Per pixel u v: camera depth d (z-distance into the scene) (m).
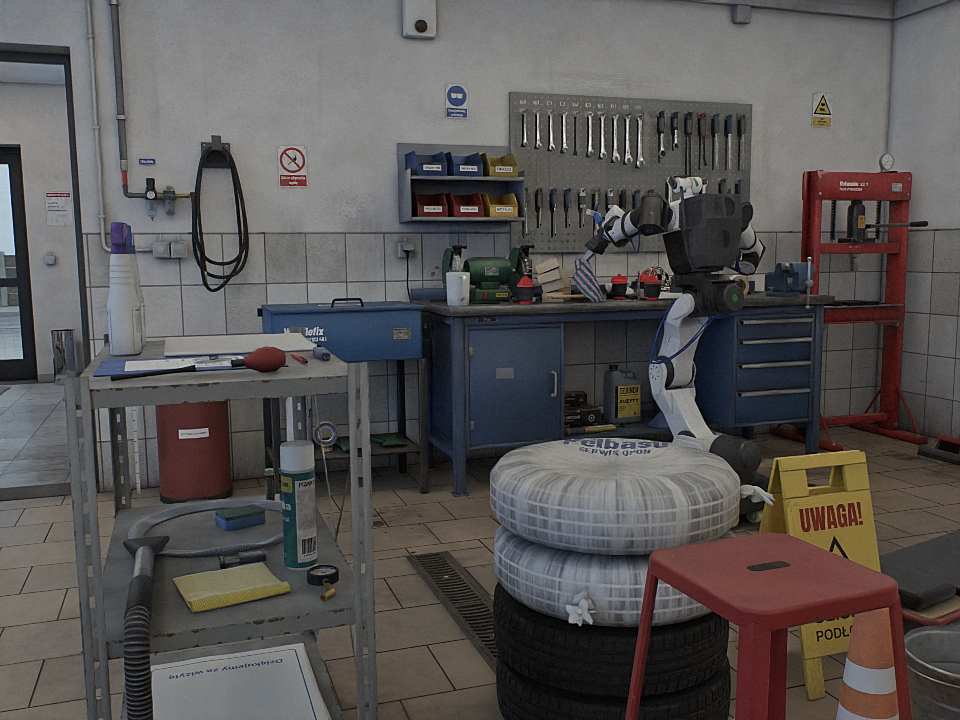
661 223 3.630
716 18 5.014
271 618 1.468
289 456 1.662
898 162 5.423
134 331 1.777
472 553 3.323
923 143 5.236
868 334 5.623
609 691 1.894
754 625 1.159
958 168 5.012
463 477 4.109
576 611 1.800
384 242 4.548
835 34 5.283
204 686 1.998
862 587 1.233
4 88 7.607
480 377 4.084
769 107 5.195
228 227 4.292
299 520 1.677
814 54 5.252
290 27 4.277
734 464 3.558
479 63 4.600
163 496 4.041
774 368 4.608
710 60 5.033
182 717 1.867
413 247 4.507
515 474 1.991
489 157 4.664
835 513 2.298
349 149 4.436
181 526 1.973
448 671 2.386
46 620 2.749
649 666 1.886
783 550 1.389
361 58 4.403
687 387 3.982
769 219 5.285
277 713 1.879
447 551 3.351
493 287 4.354
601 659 1.886
